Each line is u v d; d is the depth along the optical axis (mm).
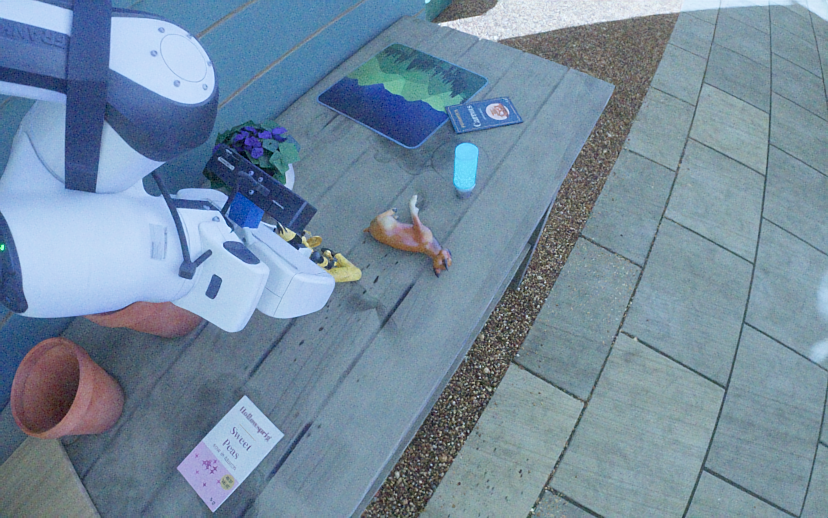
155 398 481
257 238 404
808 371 1262
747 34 2457
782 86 2139
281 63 687
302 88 766
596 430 1236
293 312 376
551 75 772
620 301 1460
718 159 1808
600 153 1843
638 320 1418
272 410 473
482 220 600
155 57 203
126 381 492
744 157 1813
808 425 1162
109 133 207
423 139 687
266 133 532
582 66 2187
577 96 738
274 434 456
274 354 509
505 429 1257
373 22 839
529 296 1490
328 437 456
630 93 2062
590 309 1450
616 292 1479
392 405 473
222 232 322
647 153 1829
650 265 1528
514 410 1283
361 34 828
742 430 1188
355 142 692
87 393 392
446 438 1258
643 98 2047
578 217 1663
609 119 1962
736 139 1879
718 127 1924
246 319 326
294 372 496
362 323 526
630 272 1519
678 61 2227
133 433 457
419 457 1232
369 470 436
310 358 505
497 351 1389
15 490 397
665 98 2041
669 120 1948
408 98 743
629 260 1546
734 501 1075
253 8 577
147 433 458
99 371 438
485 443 1238
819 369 1260
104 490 419
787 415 1191
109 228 234
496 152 668
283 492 425
